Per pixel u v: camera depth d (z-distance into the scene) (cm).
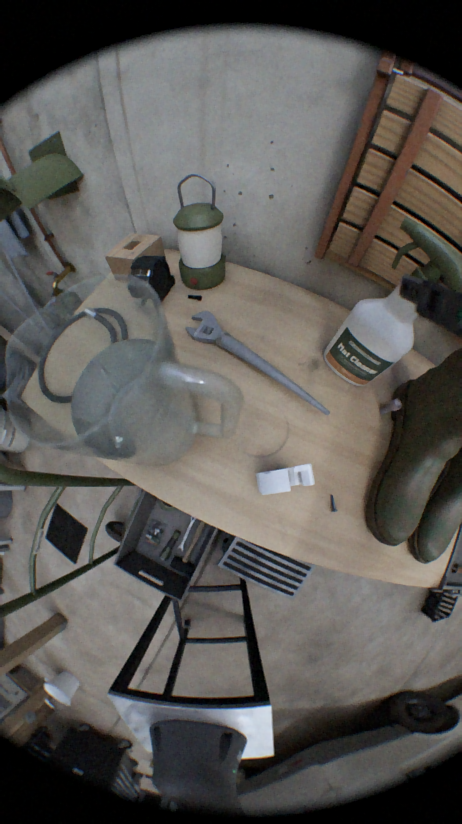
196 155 19.6
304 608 101.0
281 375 31.9
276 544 28.8
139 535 85.9
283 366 35.9
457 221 11.4
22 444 108.7
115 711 55.4
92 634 83.8
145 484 29.9
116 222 37.7
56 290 59.7
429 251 12.5
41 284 80.6
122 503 112.0
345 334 28.6
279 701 75.1
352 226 22.2
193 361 35.3
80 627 84.0
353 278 34.1
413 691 59.8
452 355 21.7
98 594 94.4
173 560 82.0
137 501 85.1
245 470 31.4
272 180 22.1
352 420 34.3
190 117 11.9
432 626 90.8
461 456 27.9
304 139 13.5
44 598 85.8
